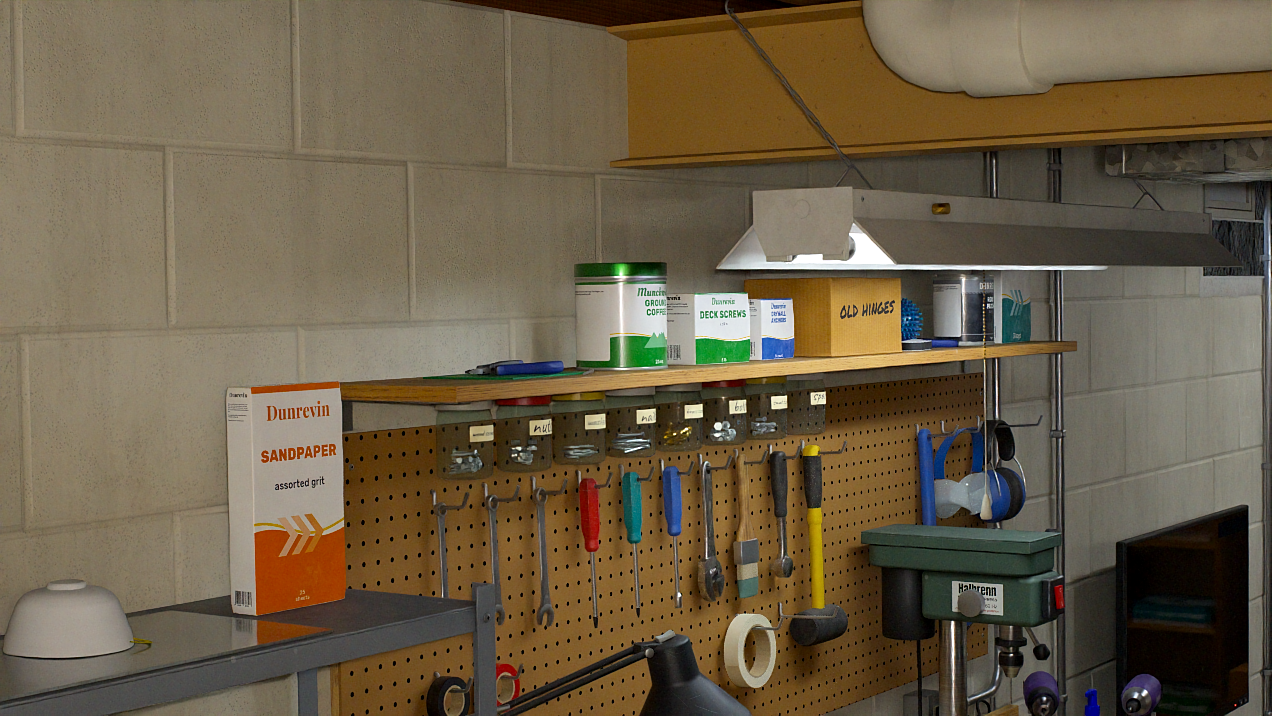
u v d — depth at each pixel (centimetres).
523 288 272.0
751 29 279.6
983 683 391.3
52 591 188.7
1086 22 226.2
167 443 220.2
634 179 293.7
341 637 199.7
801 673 328.4
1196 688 463.1
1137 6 222.9
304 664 195.4
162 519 219.7
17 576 203.7
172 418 220.8
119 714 214.6
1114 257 283.6
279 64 234.0
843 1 267.4
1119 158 285.3
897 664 356.1
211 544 225.6
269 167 232.8
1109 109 250.6
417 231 254.2
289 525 215.1
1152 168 282.8
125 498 215.3
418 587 250.7
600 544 282.4
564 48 279.2
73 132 209.3
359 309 245.4
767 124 278.7
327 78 240.6
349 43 243.7
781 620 307.0
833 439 336.7
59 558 208.1
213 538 225.9
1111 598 445.6
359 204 245.3
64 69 208.3
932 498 359.8
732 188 315.3
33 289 205.2
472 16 262.8
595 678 240.6
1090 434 435.1
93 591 189.5
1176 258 304.2
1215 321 501.5
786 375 297.9
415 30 253.6
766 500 319.1
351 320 244.6
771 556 320.4
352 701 240.9
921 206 244.6
